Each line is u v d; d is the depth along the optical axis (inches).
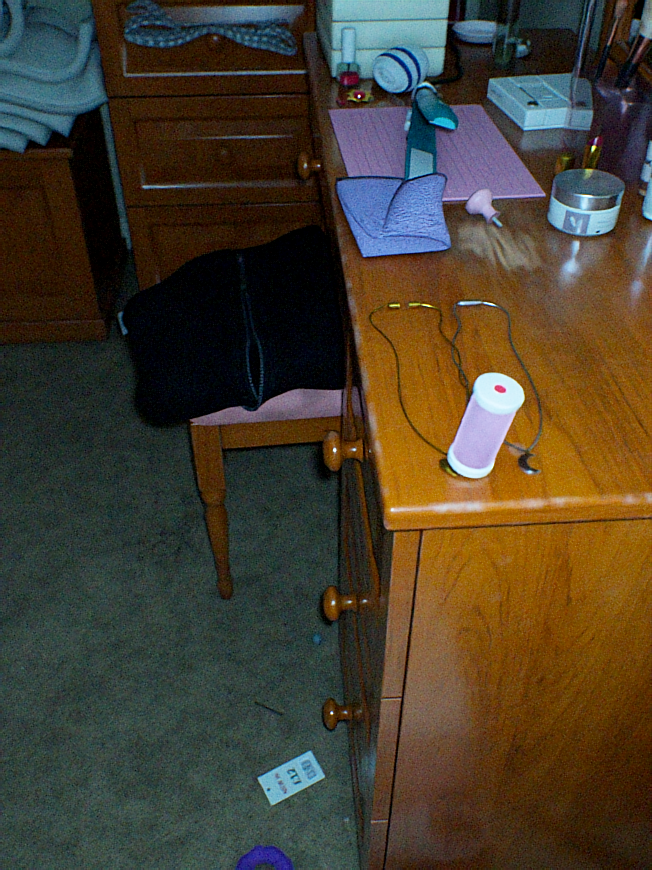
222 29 62.37
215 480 47.57
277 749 47.01
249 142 69.22
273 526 60.36
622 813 33.40
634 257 29.76
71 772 45.94
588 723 28.56
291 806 44.50
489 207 31.50
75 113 64.37
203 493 48.65
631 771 31.09
